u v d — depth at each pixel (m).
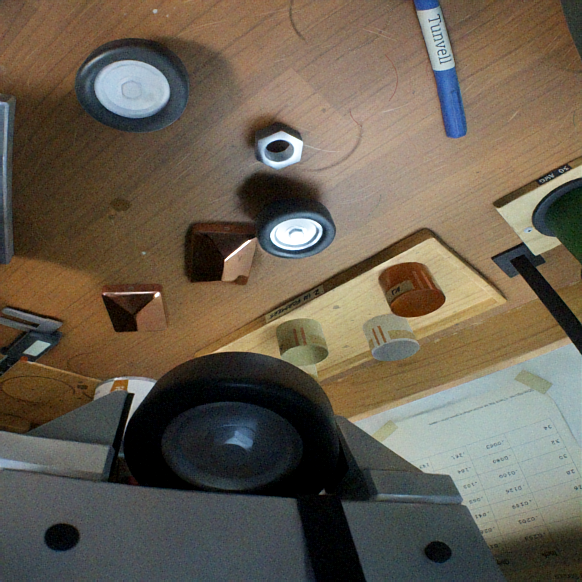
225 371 0.125
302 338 0.486
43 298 0.440
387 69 0.291
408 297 0.477
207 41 0.264
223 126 0.313
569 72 0.300
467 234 0.432
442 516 0.107
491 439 0.513
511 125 0.336
